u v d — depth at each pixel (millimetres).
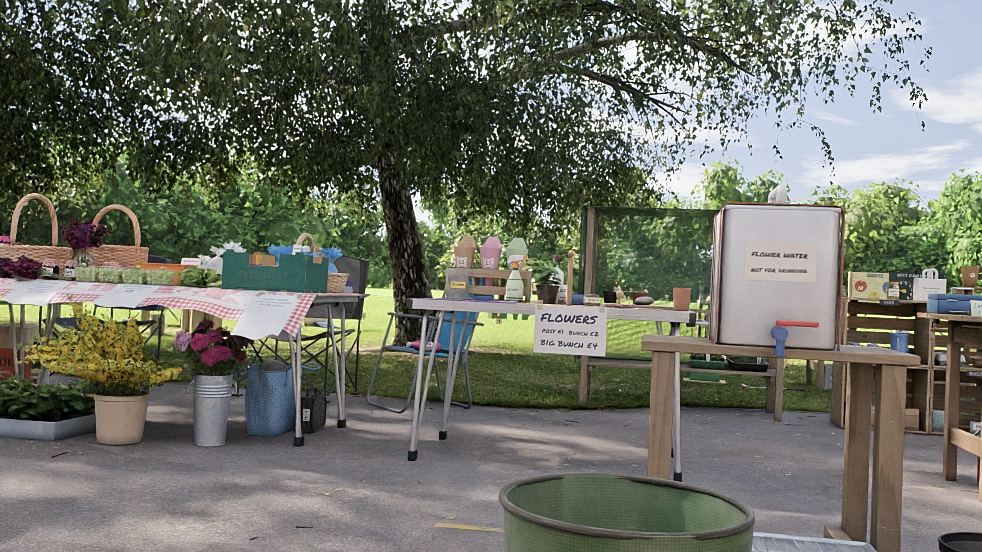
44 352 3815
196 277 4208
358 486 3345
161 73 4893
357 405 5520
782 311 1952
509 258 4220
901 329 5756
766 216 1962
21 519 2729
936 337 5721
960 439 3886
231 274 4122
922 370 5542
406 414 5234
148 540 2566
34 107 8087
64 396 4146
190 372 6948
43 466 3462
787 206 1960
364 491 3270
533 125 7486
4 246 4554
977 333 3738
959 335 3951
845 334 5521
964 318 3555
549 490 1456
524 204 8967
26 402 4016
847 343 5705
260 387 4307
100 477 3317
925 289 5630
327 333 5573
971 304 3603
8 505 2882
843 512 2223
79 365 3767
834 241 1941
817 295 1940
